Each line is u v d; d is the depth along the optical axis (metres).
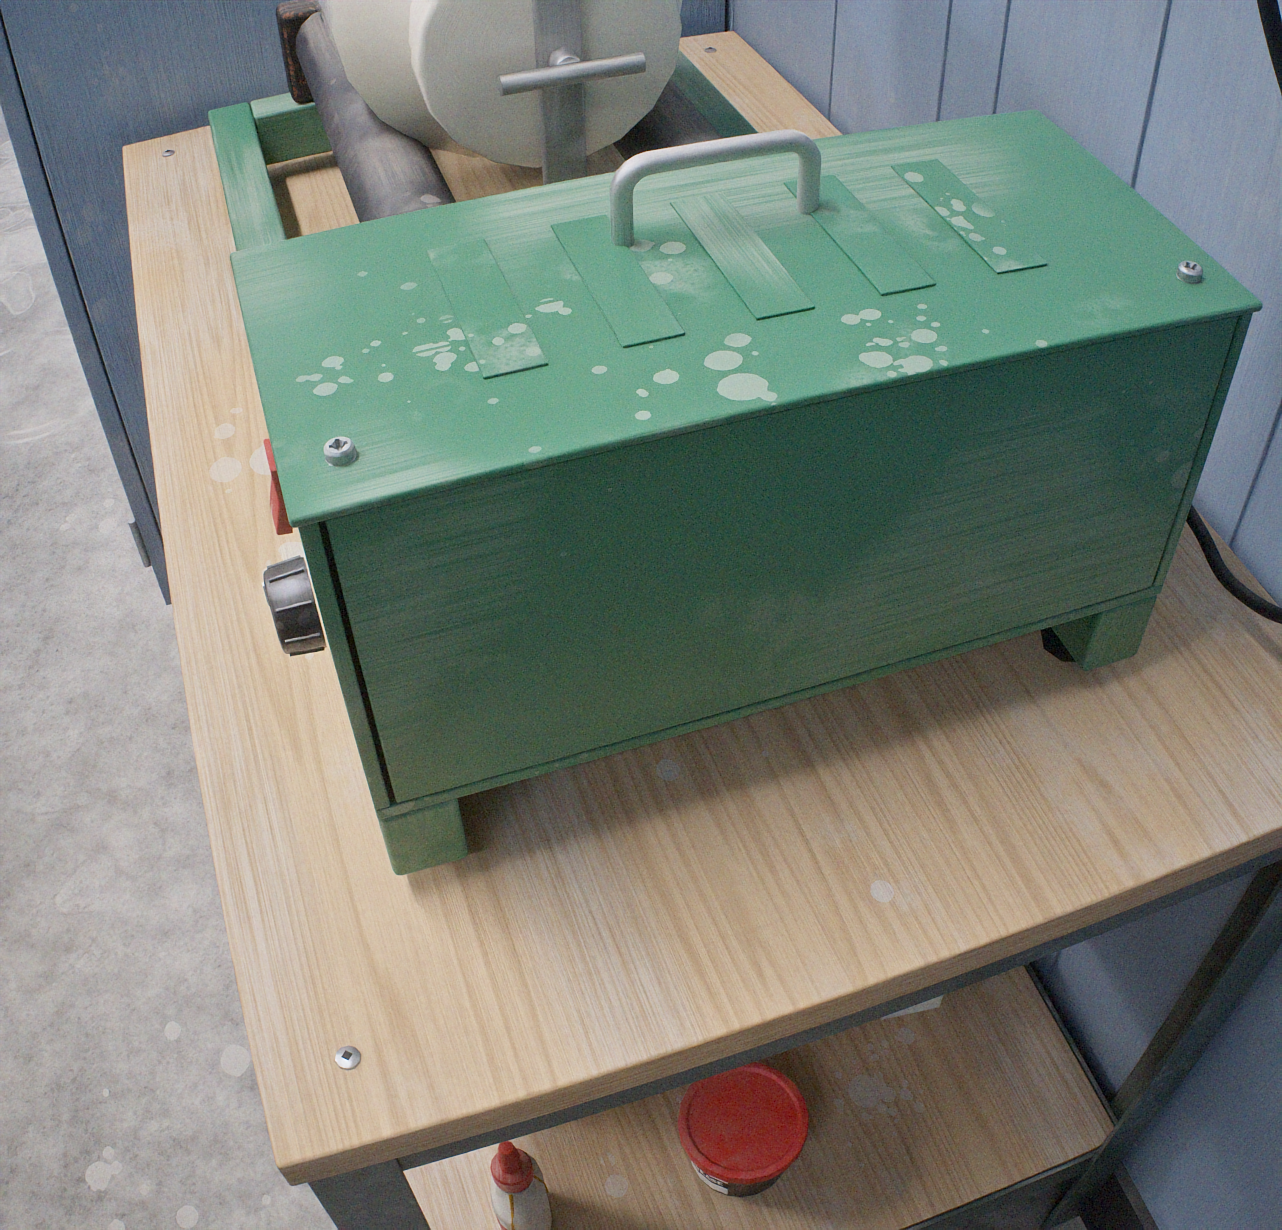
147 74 0.955
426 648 0.431
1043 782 0.560
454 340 0.430
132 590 1.490
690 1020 0.492
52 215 1.010
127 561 1.522
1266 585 0.640
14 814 1.284
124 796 1.299
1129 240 0.470
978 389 0.430
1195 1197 0.838
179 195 0.909
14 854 1.252
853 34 0.890
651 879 0.533
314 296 0.451
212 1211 1.019
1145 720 0.580
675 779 0.566
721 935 0.516
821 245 0.465
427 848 0.509
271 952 0.513
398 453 0.393
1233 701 0.586
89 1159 1.046
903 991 0.515
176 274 0.837
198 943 1.189
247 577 0.650
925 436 0.438
